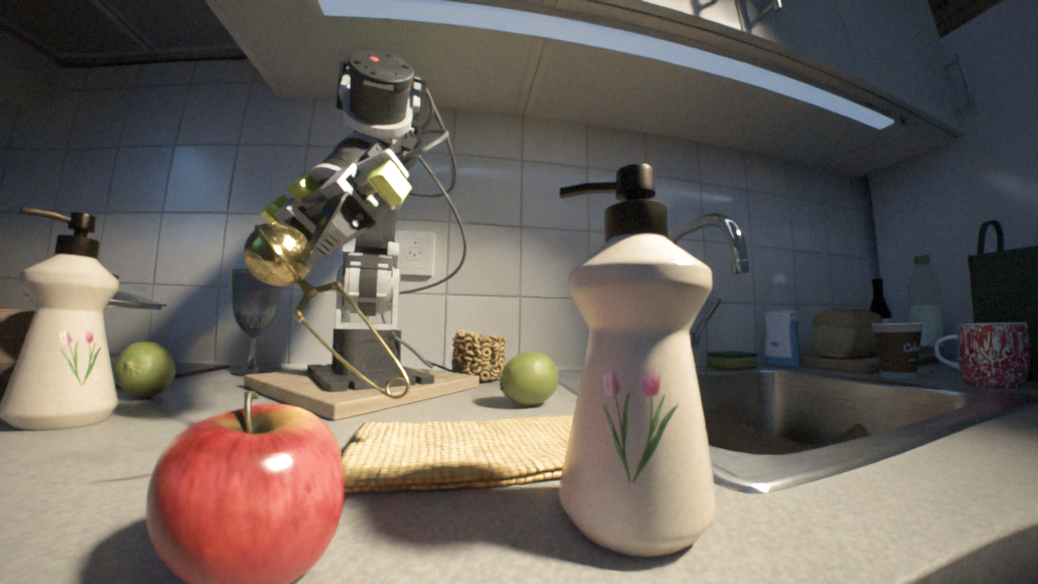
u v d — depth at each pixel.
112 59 0.553
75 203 0.535
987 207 0.582
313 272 0.623
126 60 0.565
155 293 0.562
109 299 0.225
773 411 0.619
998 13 0.535
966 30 0.585
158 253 0.568
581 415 0.148
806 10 0.504
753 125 0.712
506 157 0.712
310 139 0.642
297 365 0.602
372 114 0.290
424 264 0.651
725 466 0.203
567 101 0.674
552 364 0.386
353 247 0.442
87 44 0.498
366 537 0.132
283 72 0.563
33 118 0.525
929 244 0.724
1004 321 0.374
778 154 0.828
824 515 0.138
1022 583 0.097
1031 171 0.504
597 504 0.128
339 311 0.415
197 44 0.562
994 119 0.555
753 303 0.793
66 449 0.155
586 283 0.144
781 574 0.104
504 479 0.189
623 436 0.130
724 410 0.613
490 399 0.413
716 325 0.768
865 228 0.913
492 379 0.523
